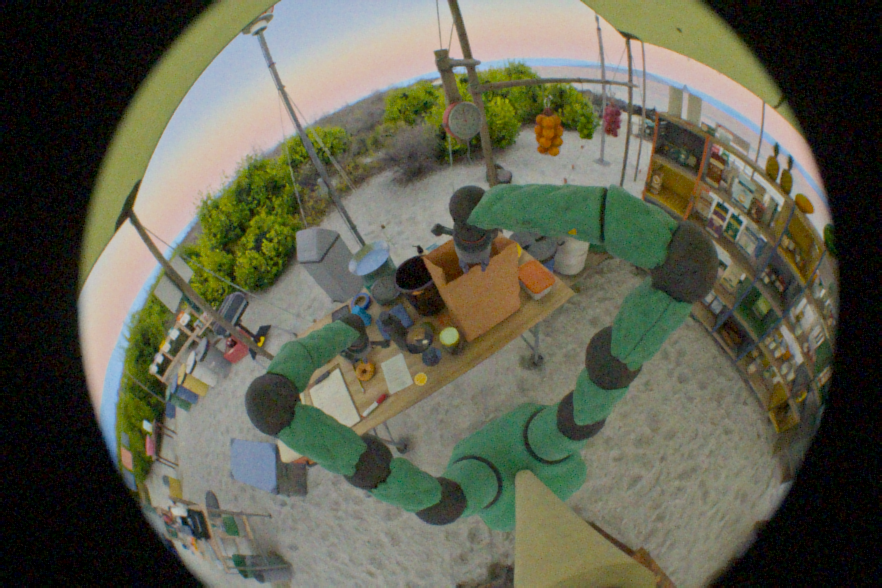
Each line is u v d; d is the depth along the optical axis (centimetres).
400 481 32.0
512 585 62.6
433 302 97.1
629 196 21.0
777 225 40.4
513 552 84.2
